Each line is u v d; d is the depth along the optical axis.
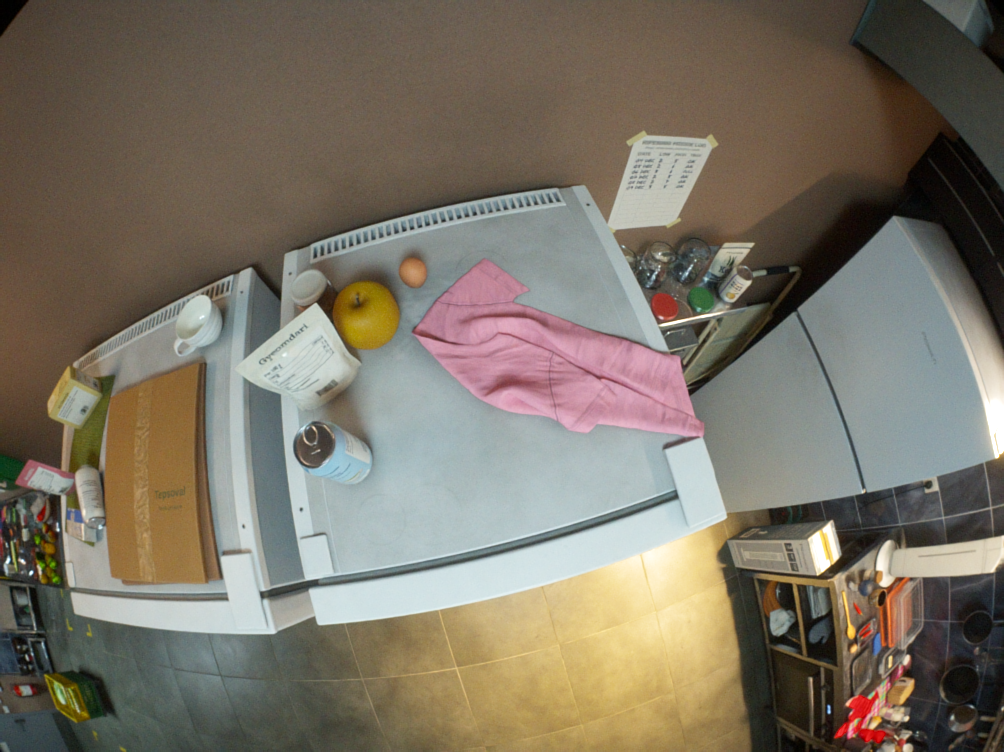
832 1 0.230
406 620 1.898
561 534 0.481
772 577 1.632
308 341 0.421
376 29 0.326
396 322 0.533
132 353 0.561
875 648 0.983
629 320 0.575
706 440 2.020
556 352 0.553
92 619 1.580
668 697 1.712
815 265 1.315
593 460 0.505
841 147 0.629
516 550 0.467
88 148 0.234
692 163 0.700
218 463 0.494
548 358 0.547
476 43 0.388
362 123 0.469
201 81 0.278
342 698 1.696
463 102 0.486
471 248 0.619
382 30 0.331
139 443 0.472
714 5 0.322
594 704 1.721
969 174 0.412
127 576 0.390
